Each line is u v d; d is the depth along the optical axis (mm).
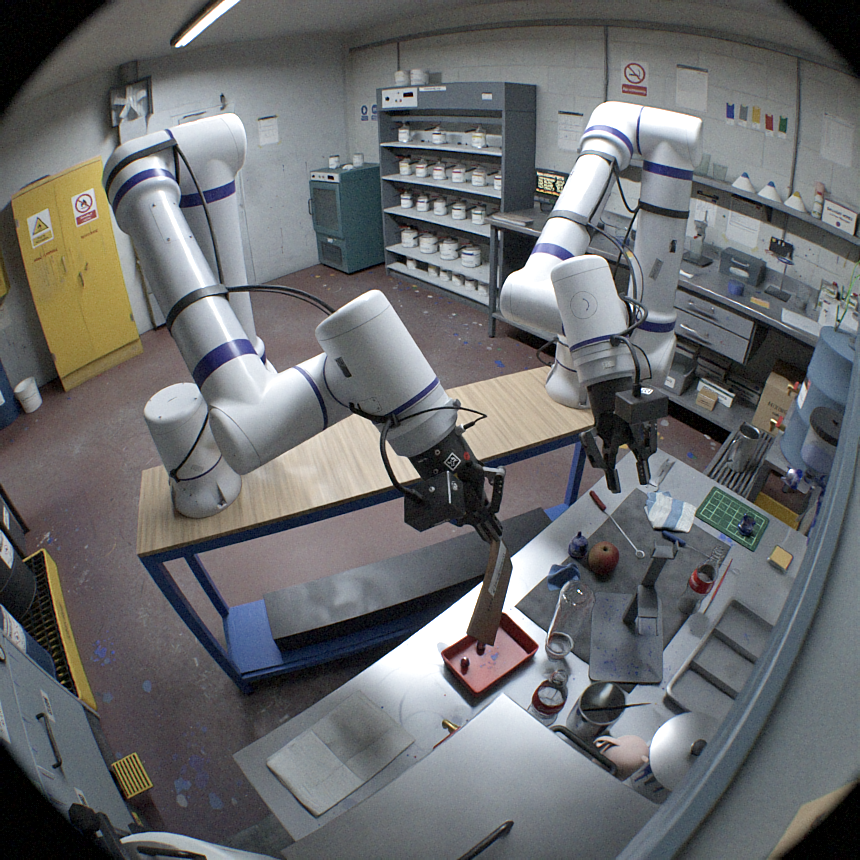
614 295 725
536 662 787
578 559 961
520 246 3567
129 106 2711
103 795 858
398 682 762
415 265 4437
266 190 4225
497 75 3043
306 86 3868
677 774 497
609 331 710
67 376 3205
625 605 857
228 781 1235
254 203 4209
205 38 2592
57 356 3049
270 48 3371
